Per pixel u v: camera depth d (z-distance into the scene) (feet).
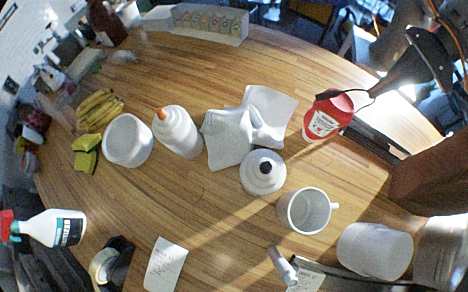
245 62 1.493
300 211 1.064
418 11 0.817
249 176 0.723
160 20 1.539
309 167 1.182
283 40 1.624
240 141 1.070
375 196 1.100
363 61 1.961
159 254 0.940
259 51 1.549
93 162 1.120
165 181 1.142
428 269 0.522
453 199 0.415
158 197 1.104
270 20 4.833
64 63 1.573
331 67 1.511
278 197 1.116
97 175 1.138
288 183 1.146
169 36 1.673
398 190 0.966
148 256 0.960
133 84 1.434
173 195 1.112
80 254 0.881
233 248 1.007
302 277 0.923
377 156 1.208
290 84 1.414
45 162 1.149
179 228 1.041
